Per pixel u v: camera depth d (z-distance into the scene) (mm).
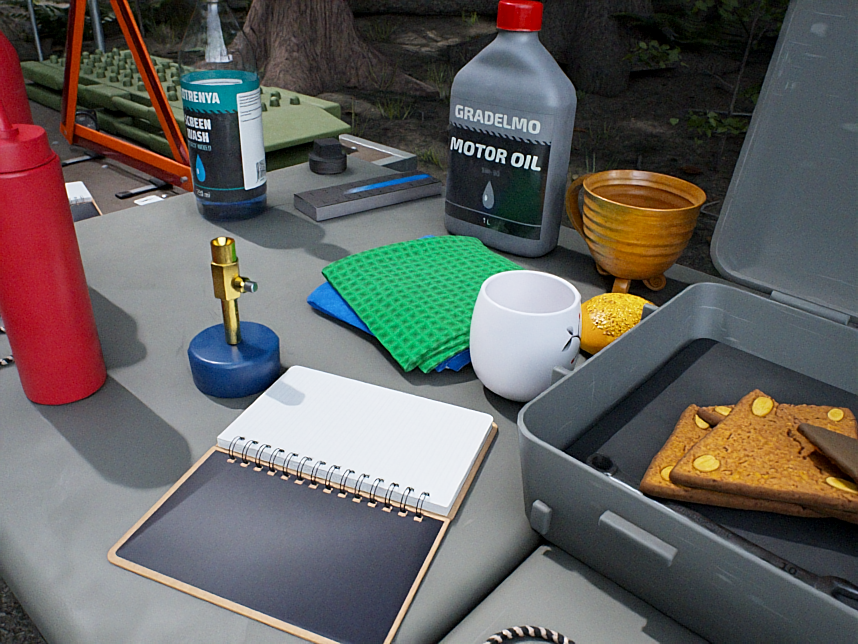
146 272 636
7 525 372
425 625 332
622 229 578
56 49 5579
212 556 357
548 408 384
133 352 522
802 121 475
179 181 1160
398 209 795
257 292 611
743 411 391
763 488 341
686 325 507
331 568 353
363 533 374
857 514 342
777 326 485
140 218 746
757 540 342
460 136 678
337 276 582
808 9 463
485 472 423
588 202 600
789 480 344
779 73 477
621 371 443
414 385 499
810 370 477
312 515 384
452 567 360
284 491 399
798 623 282
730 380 464
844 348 460
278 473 411
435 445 429
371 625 326
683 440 391
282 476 409
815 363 474
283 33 4297
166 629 322
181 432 444
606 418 424
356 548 365
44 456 420
